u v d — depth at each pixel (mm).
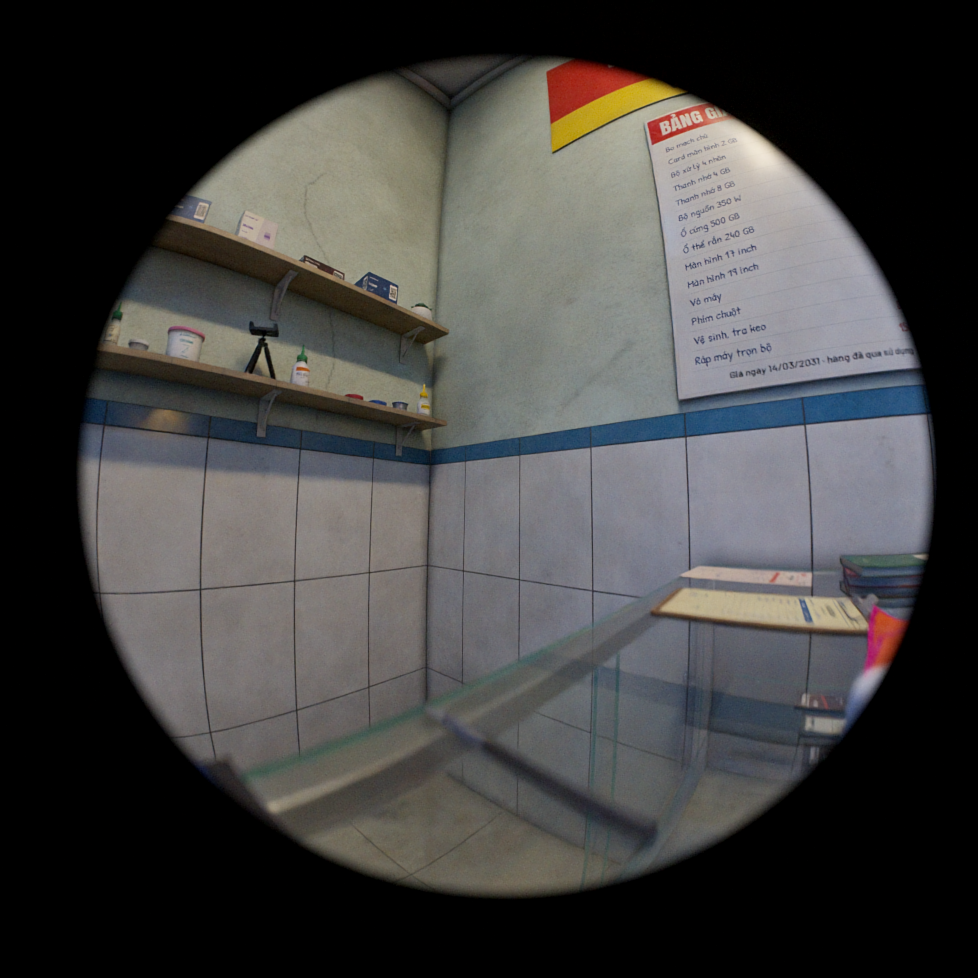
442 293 1517
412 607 1371
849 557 581
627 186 1009
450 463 1398
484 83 1490
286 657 1012
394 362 1369
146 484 782
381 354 1327
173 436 834
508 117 1366
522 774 147
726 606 420
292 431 1074
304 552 1082
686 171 881
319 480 1131
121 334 727
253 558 969
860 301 635
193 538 858
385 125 1348
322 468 1141
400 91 1401
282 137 1015
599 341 1039
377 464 1293
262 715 938
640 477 936
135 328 755
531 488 1149
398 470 1359
